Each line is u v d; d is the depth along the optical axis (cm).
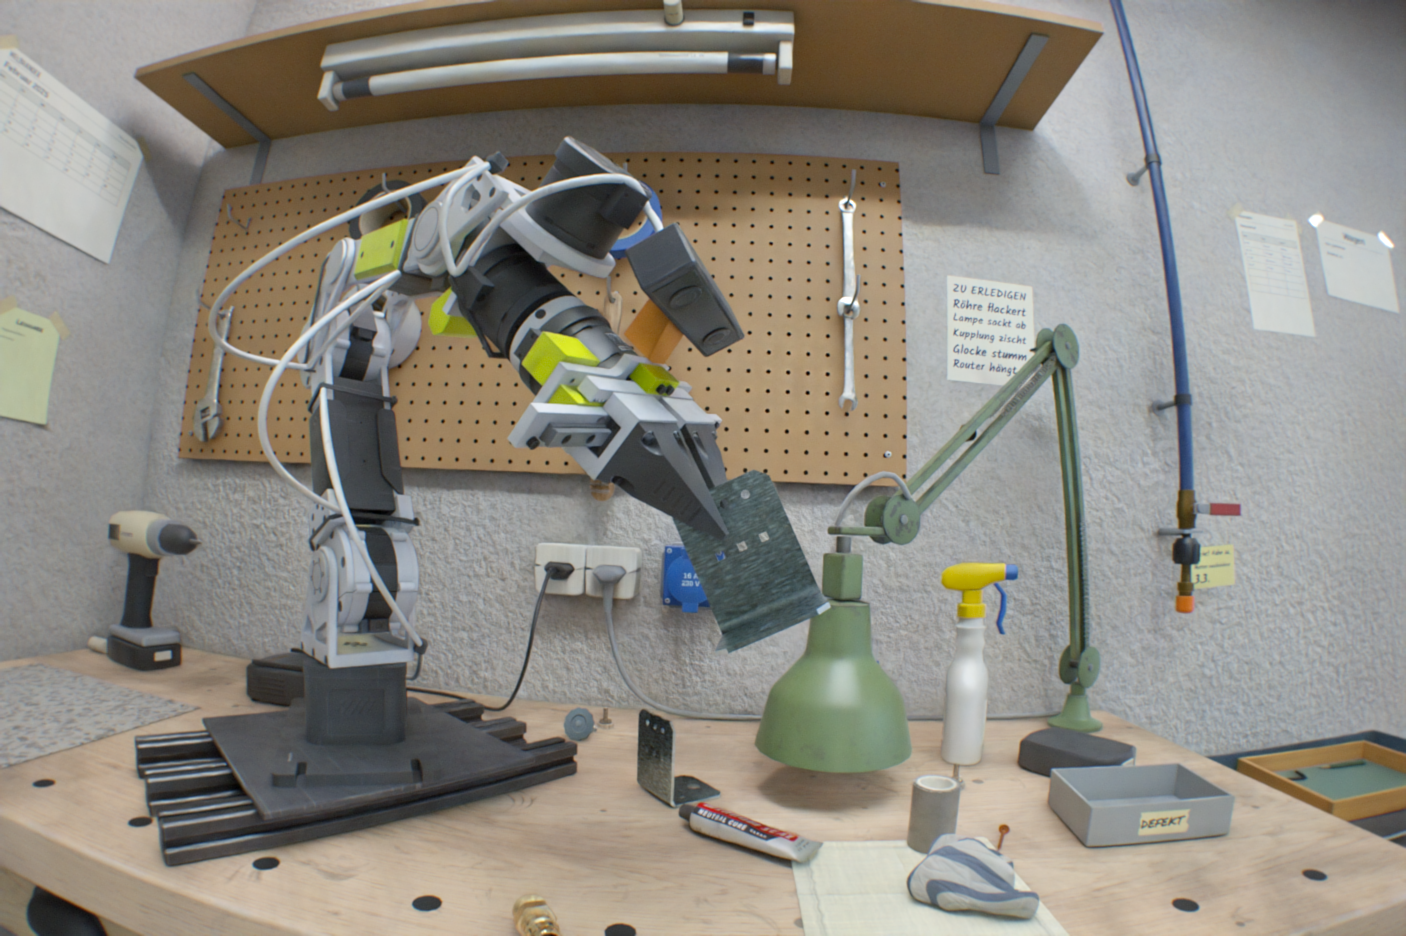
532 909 31.0
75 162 65.6
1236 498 81.0
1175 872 35.2
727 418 82.2
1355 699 77.0
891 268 83.2
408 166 87.3
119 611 81.0
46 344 65.9
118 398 80.6
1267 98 86.4
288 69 74.4
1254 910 28.7
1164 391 82.8
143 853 30.3
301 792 37.8
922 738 70.7
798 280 83.5
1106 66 87.6
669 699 81.7
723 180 85.1
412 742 48.7
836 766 48.9
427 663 83.1
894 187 84.3
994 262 85.2
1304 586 79.2
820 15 68.7
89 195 69.4
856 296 76.4
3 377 59.4
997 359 83.9
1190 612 73.1
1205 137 86.0
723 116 88.5
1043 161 86.4
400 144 90.2
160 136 81.1
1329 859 31.9
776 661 81.7
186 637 84.7
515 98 87.0
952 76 77.3
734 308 83.4
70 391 71.1
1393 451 80.2
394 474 53.3
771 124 88.1
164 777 36.0
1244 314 83.3
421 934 29.7
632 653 82.4
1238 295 83.5
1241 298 83.5
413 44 69.7
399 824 42.5
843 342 82.6
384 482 52.5
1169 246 77.6
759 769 61.0
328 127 90.2
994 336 84.2
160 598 85.4
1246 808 42.9
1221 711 78.3
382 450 53.3
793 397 82.2
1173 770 47.7
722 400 82.5
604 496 80.0
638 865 40.7
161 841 30.4
